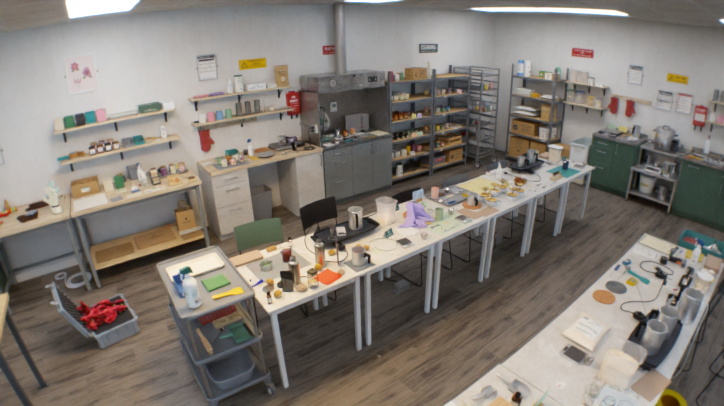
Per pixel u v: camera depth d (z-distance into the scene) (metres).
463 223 3.514
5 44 3.253
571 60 6.454
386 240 3.276
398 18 6.108
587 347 2.002
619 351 1.791
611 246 4.449
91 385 2.694
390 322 3.449
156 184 4.199
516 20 7.095
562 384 1.813
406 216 3.553
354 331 3.355
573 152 6.270
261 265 2.867
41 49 3.492
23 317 3.384
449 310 3.566
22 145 3.651
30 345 3.030
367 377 2.875
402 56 6.387
